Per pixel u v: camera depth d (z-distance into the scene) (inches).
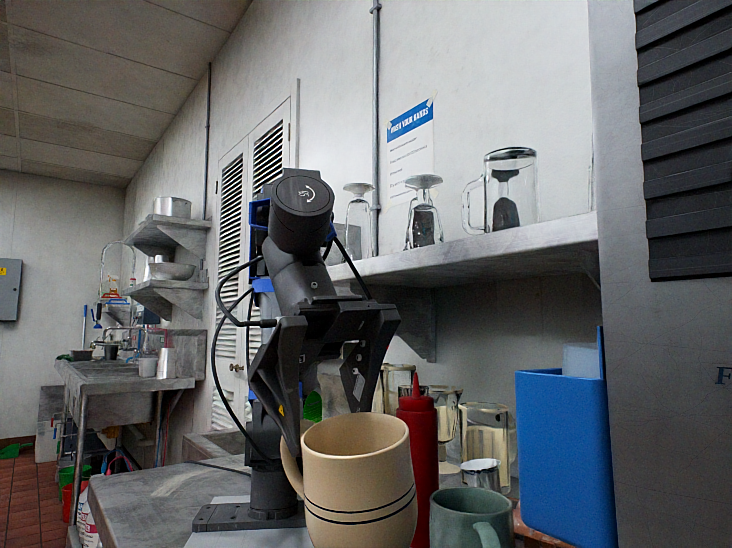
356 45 59.76
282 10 80.32
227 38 104.61
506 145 39.02
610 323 14.03
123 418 112.67
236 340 85.32
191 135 125.50
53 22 100.60
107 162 182.87
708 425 11.92
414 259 30.91
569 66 34.87
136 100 133.29
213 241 101.04
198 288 102.61
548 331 34.59
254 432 24.33
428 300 44.68
